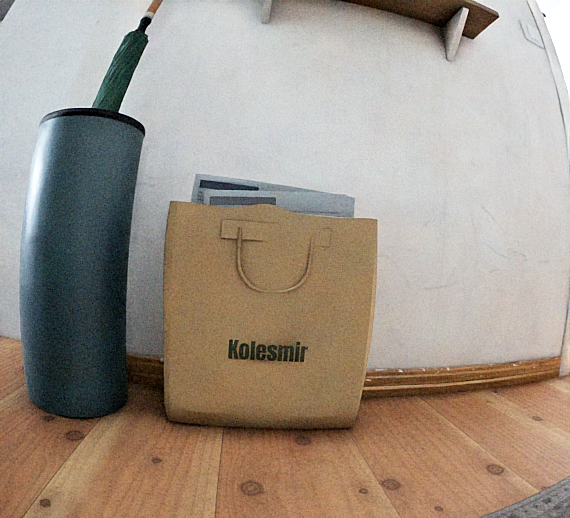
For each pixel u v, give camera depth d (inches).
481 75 29.03
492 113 29.21
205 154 26.44
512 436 18.92
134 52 21.84
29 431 14.17
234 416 20.58
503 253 29.59
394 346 28.55
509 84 29.48
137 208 25.97
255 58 26.58
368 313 21.55
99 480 12.38
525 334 30.25
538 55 30.14
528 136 29.81
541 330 30.54
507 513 10.61
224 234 20.11
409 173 28.29
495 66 29.25
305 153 27.29
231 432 20.29
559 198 30.48
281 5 26.62
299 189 23.29
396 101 28.02
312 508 13.17
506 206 29.53
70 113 16.74
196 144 26.33
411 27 28.06
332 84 27.36
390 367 28.58
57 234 17.07
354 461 17.66
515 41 29.66
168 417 20.24
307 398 21.06
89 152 17.57
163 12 25.39
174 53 25.76
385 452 18.66
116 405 20.09
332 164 27.55
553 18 50.60
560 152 30.47
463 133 28.83
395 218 28.24
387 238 28.20
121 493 11.94
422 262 28.61
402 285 28.46
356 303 21.50
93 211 18.20
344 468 16.88
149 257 26.20
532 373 30.14
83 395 18.01
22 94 28.08
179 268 19.83
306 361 21.16
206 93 26.25
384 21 27.74
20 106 28.16
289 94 27.00
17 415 15.26
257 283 20.30
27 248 17.08
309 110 27.22
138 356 26.00
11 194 28.60
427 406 25.89
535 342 30.49
